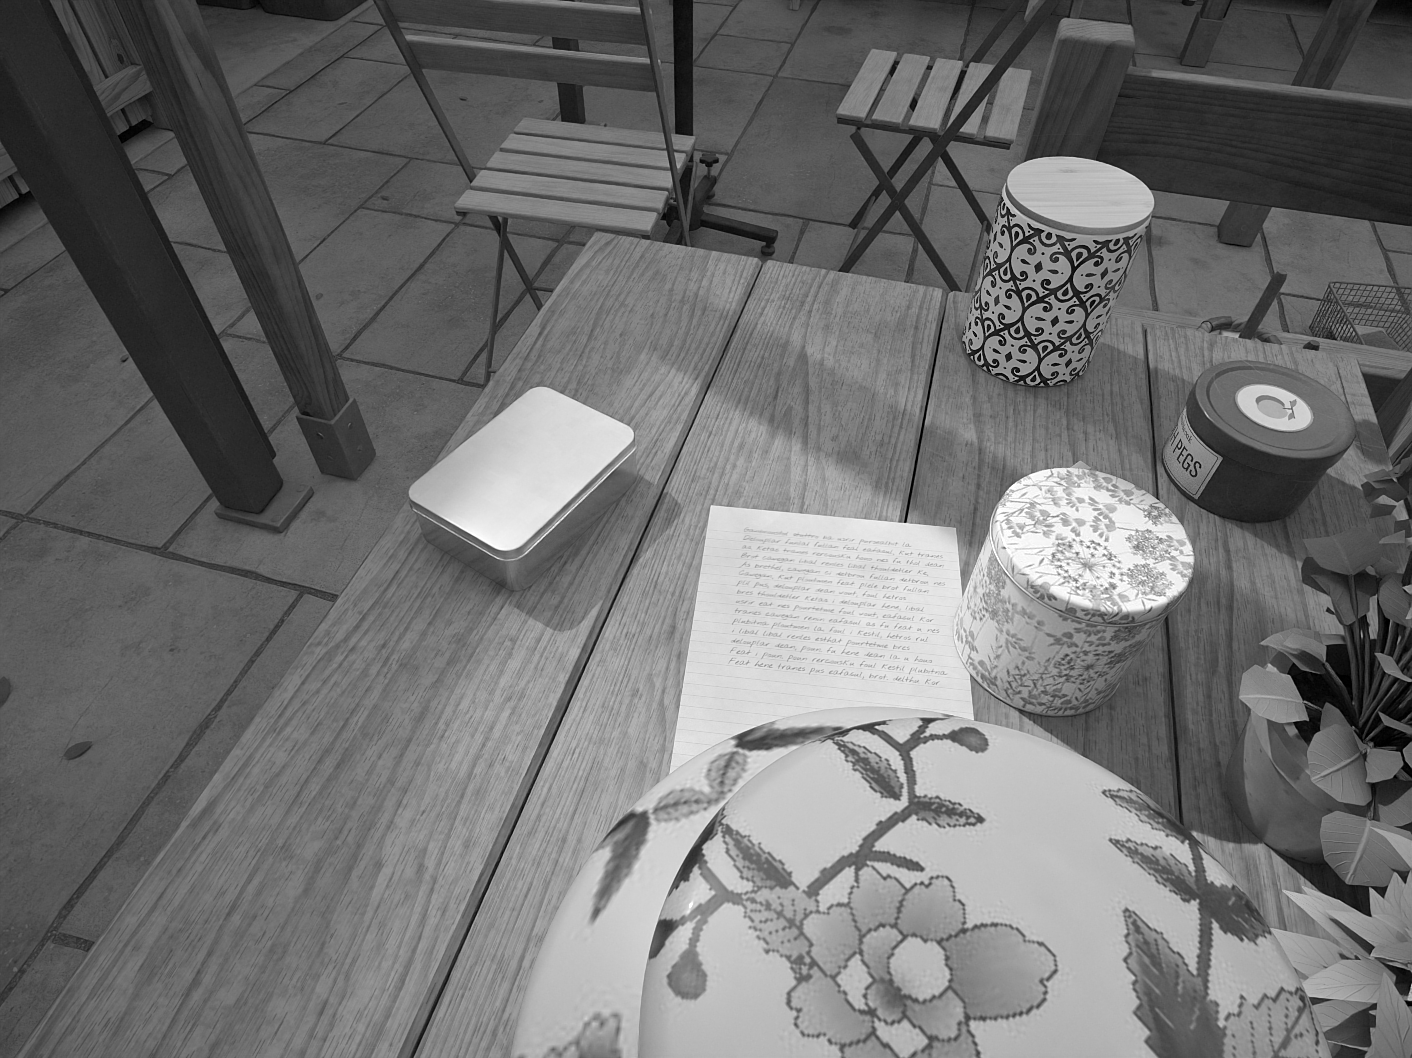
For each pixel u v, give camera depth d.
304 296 1.475
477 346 2.018
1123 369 0.714
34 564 1.584
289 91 2.906
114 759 1.339
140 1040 0.392
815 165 2.609
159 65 1.161
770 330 0.742
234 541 1.626
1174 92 0.723
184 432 1.497
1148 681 0.520
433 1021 0.399
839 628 0.542
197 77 1.177
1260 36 3.319
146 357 1.372
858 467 0.636
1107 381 0.703
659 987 0.143
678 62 1.976
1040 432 0.663
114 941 0.419
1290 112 0.711
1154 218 2.434
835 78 3.020
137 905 0.429
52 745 1.353
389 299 2.142
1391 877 0.347
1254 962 0.144
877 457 0.643
